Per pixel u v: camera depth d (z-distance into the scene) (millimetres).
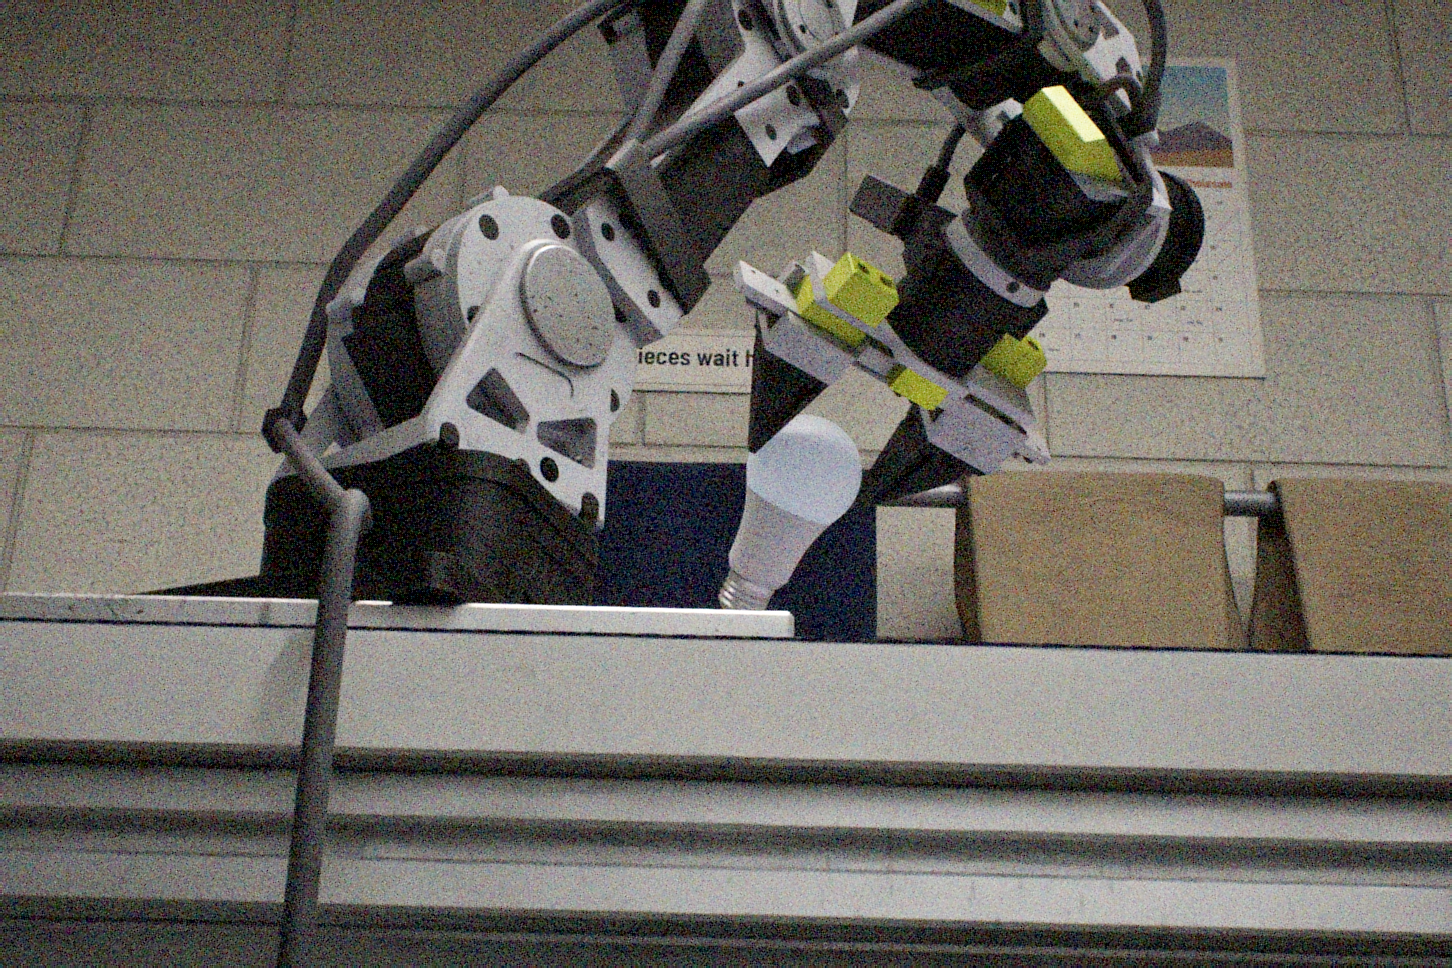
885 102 2439
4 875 542
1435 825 549
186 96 2433
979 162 1084
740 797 551
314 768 492
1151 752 546
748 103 832
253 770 554
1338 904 540
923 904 540
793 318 1100
